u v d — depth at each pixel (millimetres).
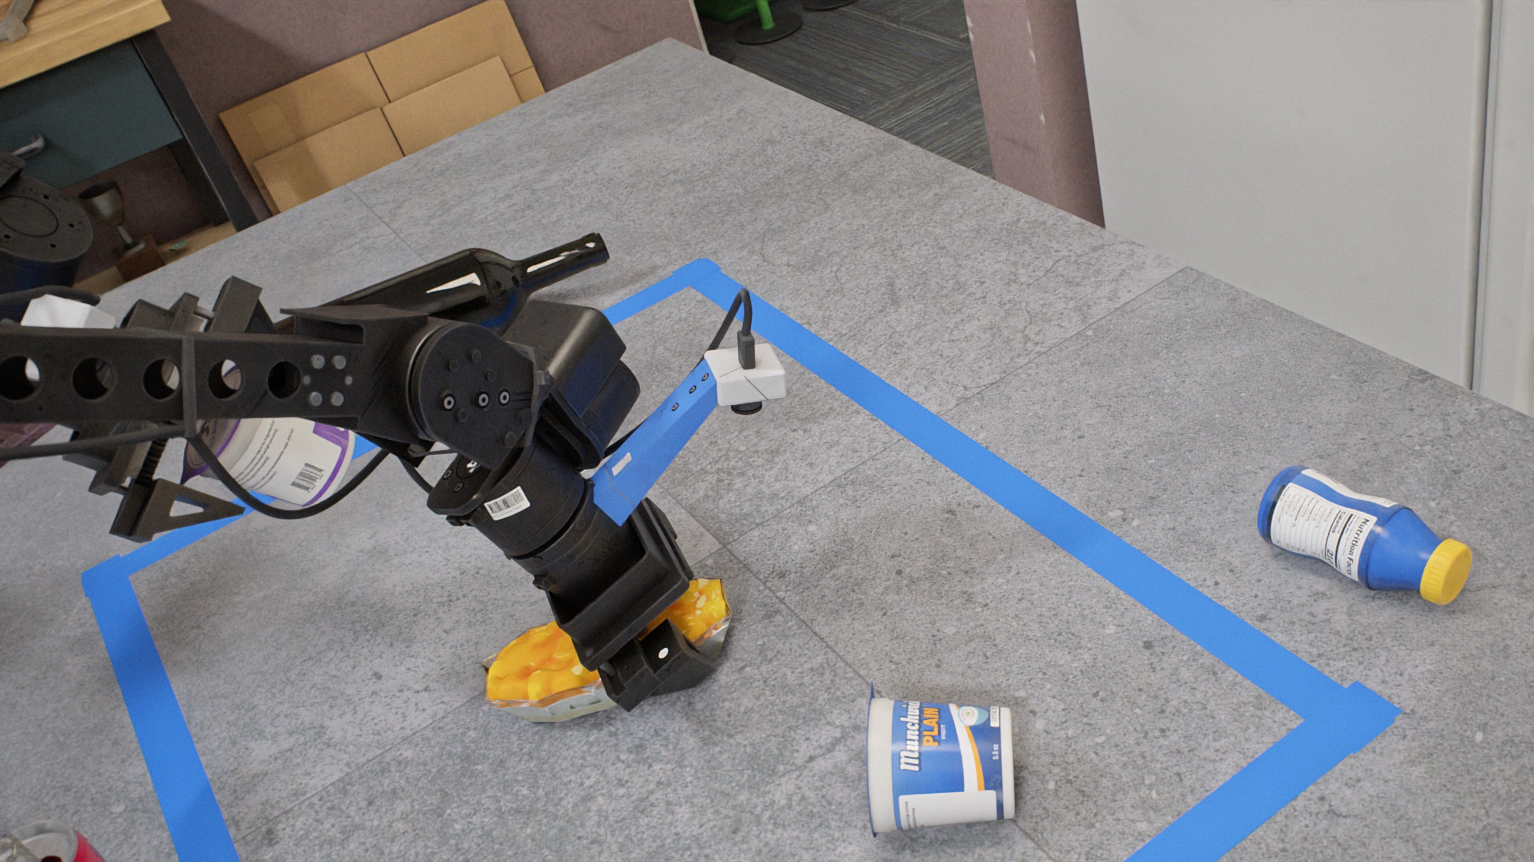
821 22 3565
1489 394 1351
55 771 871
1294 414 882
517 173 1429
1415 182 1294
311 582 966
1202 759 695
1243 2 1355
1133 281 1037
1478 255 1294
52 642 976
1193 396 917
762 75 3378
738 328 1104
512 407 686
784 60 3422
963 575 833
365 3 2295
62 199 687
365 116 2333
